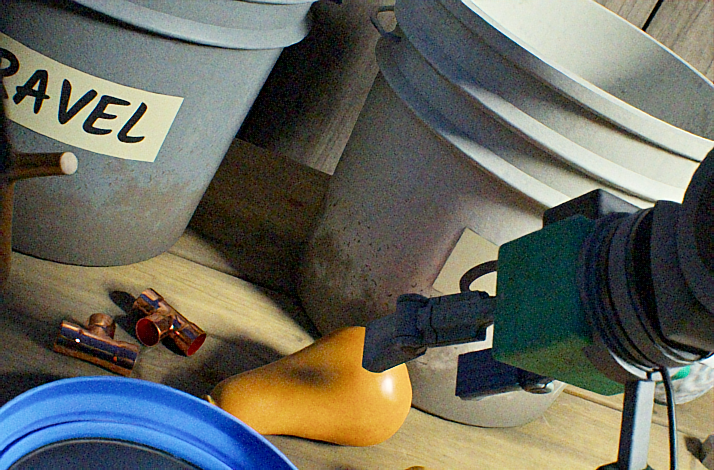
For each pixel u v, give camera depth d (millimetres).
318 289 725
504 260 463
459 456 685
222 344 669
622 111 585
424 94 645
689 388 842
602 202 458
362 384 603
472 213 640
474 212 639
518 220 632
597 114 591
